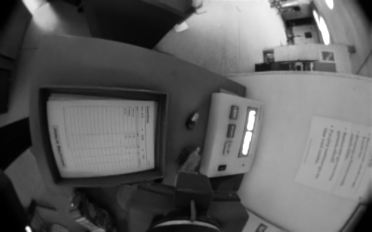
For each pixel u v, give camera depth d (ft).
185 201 0.255
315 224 0.333
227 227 0.219
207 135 1.048
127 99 0.643
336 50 2.786
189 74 0.881
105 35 1.303
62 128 0.424
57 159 0.398
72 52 0.417
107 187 0.617
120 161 0.645
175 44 3.835
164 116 0.729
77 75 0.465
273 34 10.313
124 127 0.644
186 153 0.901
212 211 0.253
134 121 0.676
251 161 1.114
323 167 0.527
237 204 0.283
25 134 0.747
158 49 3.531
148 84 0.719
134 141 0.688
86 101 0.501
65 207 0.392
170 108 0.831
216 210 0.257
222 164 1.021
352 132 0.311
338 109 0.471
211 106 1.035
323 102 0.616
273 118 1.079
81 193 0.462
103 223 0.446
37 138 0.321
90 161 0.532
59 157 0.407
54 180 0.333
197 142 1.019
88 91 0.509
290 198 0.730
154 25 1.163
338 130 0.456
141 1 0.741
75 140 0.476
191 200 0.255
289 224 0.598
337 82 0.466
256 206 1.032
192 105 0.935
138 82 0.682
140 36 1.431
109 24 1.046
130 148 0.677
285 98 0.971
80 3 1.457
